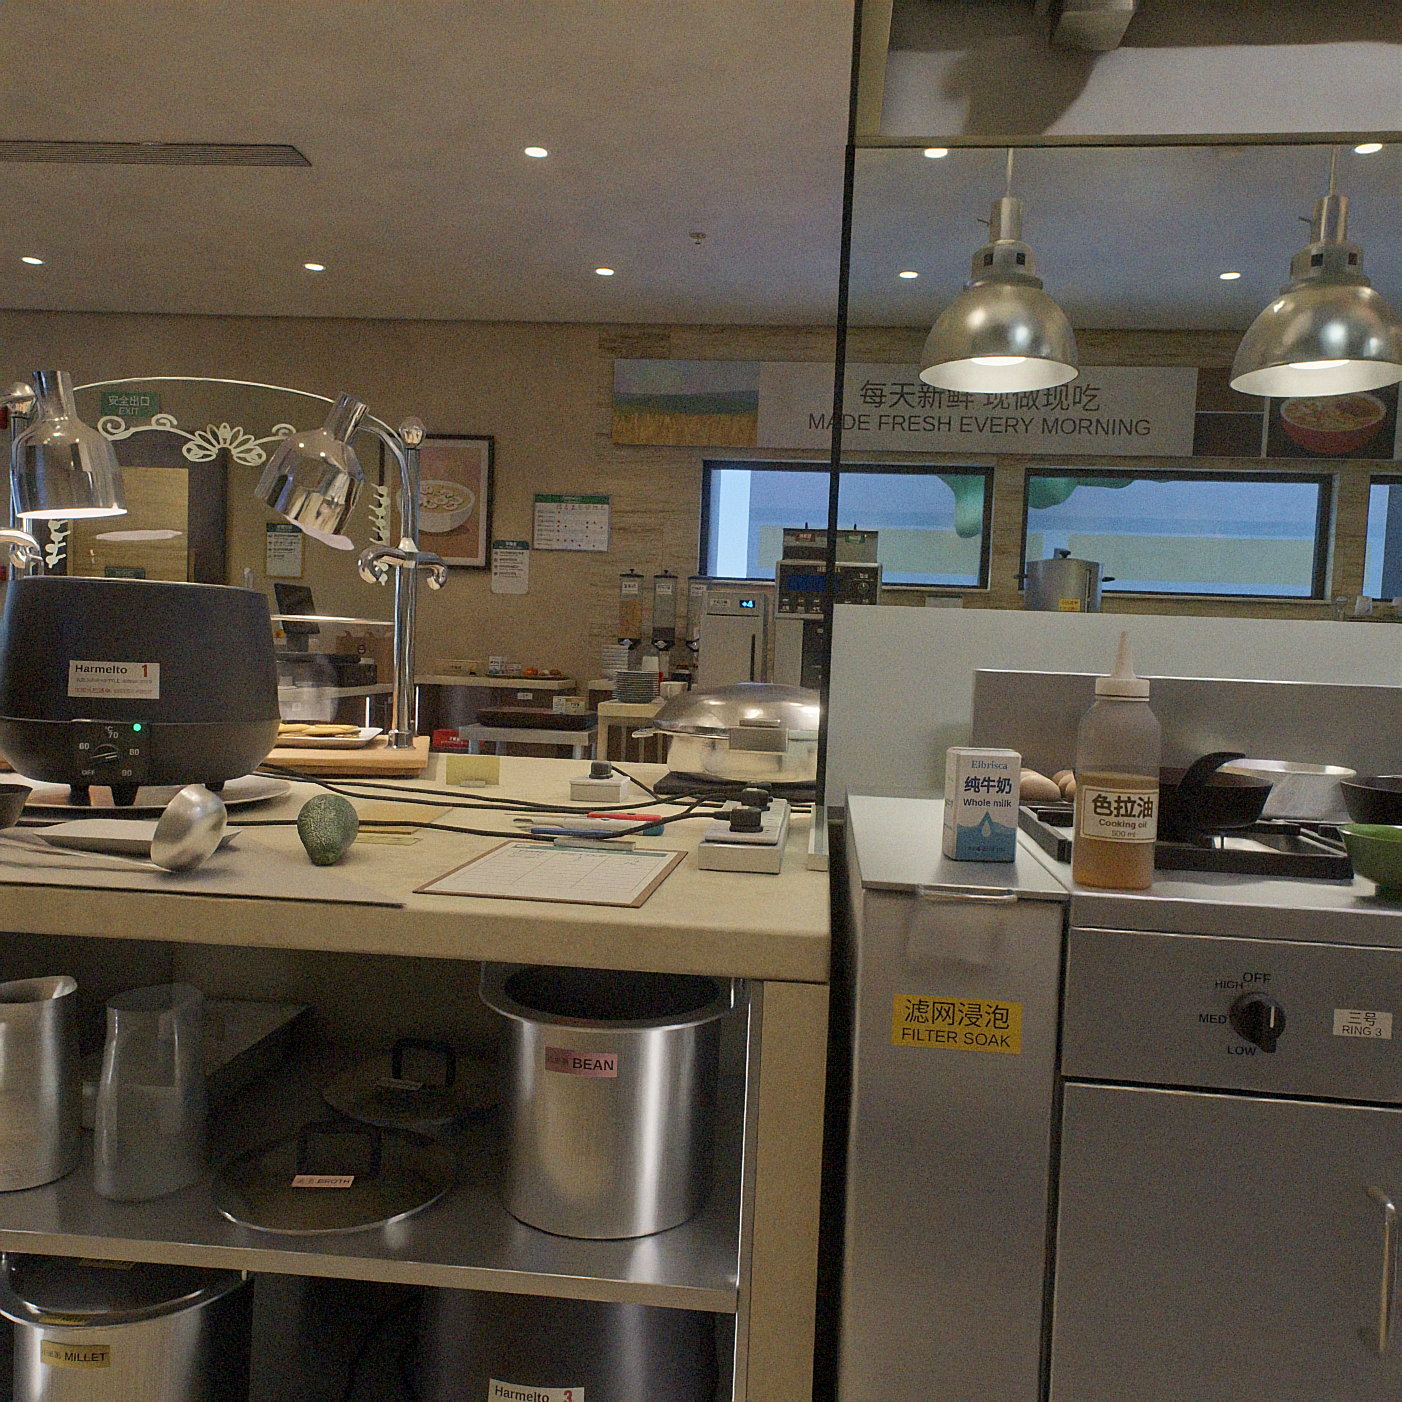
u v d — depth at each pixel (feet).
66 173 15.646
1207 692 5.558
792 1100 3.606
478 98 12.883
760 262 17.864
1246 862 3.741
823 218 15.964
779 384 21.230
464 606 22.077
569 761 8.307
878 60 5.003
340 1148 4.366
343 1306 5.517
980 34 5.662
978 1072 3.391
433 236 17.344
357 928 3.714
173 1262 3.872
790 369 21.199
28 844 4.051
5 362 22.707
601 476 21.717
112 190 16.163
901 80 5.706
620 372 21.494
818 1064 3.593
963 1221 3.415
